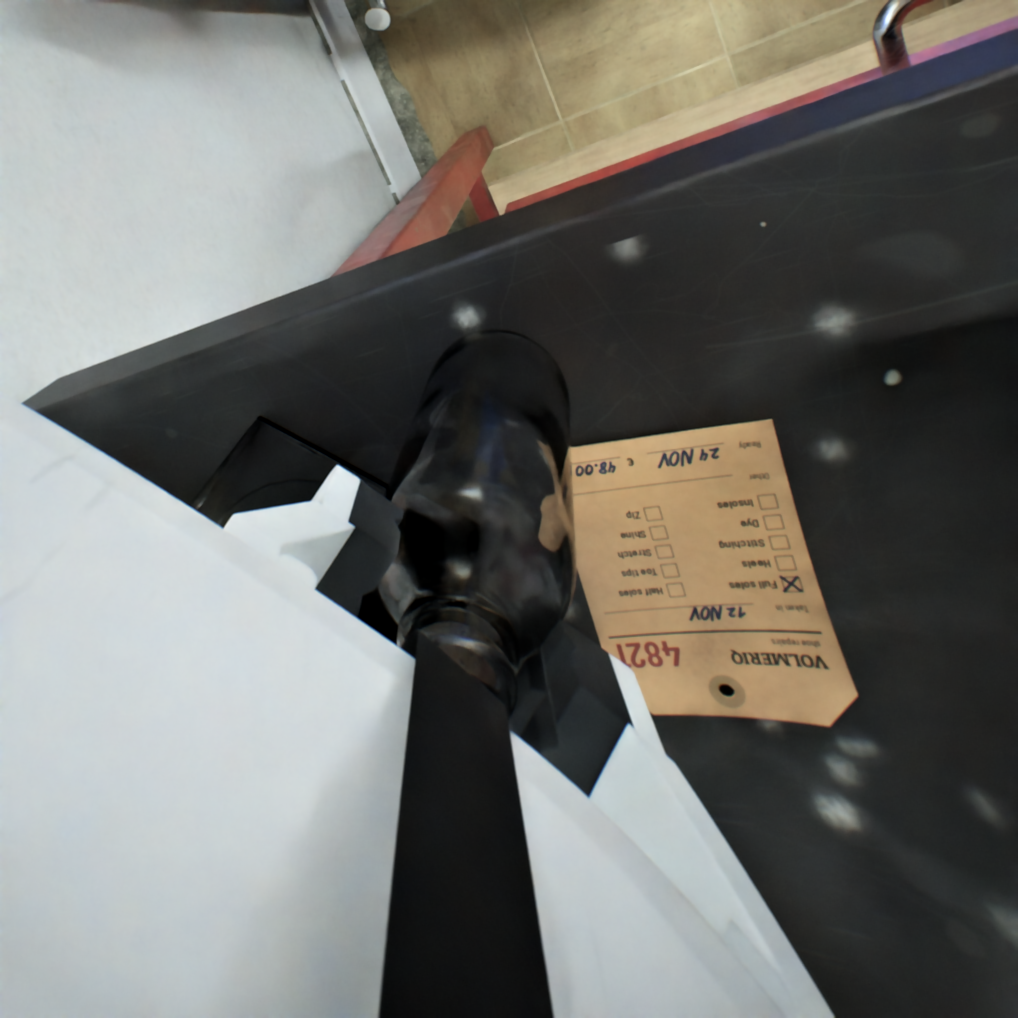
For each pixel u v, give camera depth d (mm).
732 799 212
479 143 906
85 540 61
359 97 903
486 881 51
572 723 106
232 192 547
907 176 158
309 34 845
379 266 212
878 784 201
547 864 64
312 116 759
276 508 96
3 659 50
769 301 171
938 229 160
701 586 196
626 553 197
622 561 198
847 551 185
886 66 255
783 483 183
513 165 1033
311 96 777
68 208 386
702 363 178
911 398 171
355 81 912
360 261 431
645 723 109
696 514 190
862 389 173
